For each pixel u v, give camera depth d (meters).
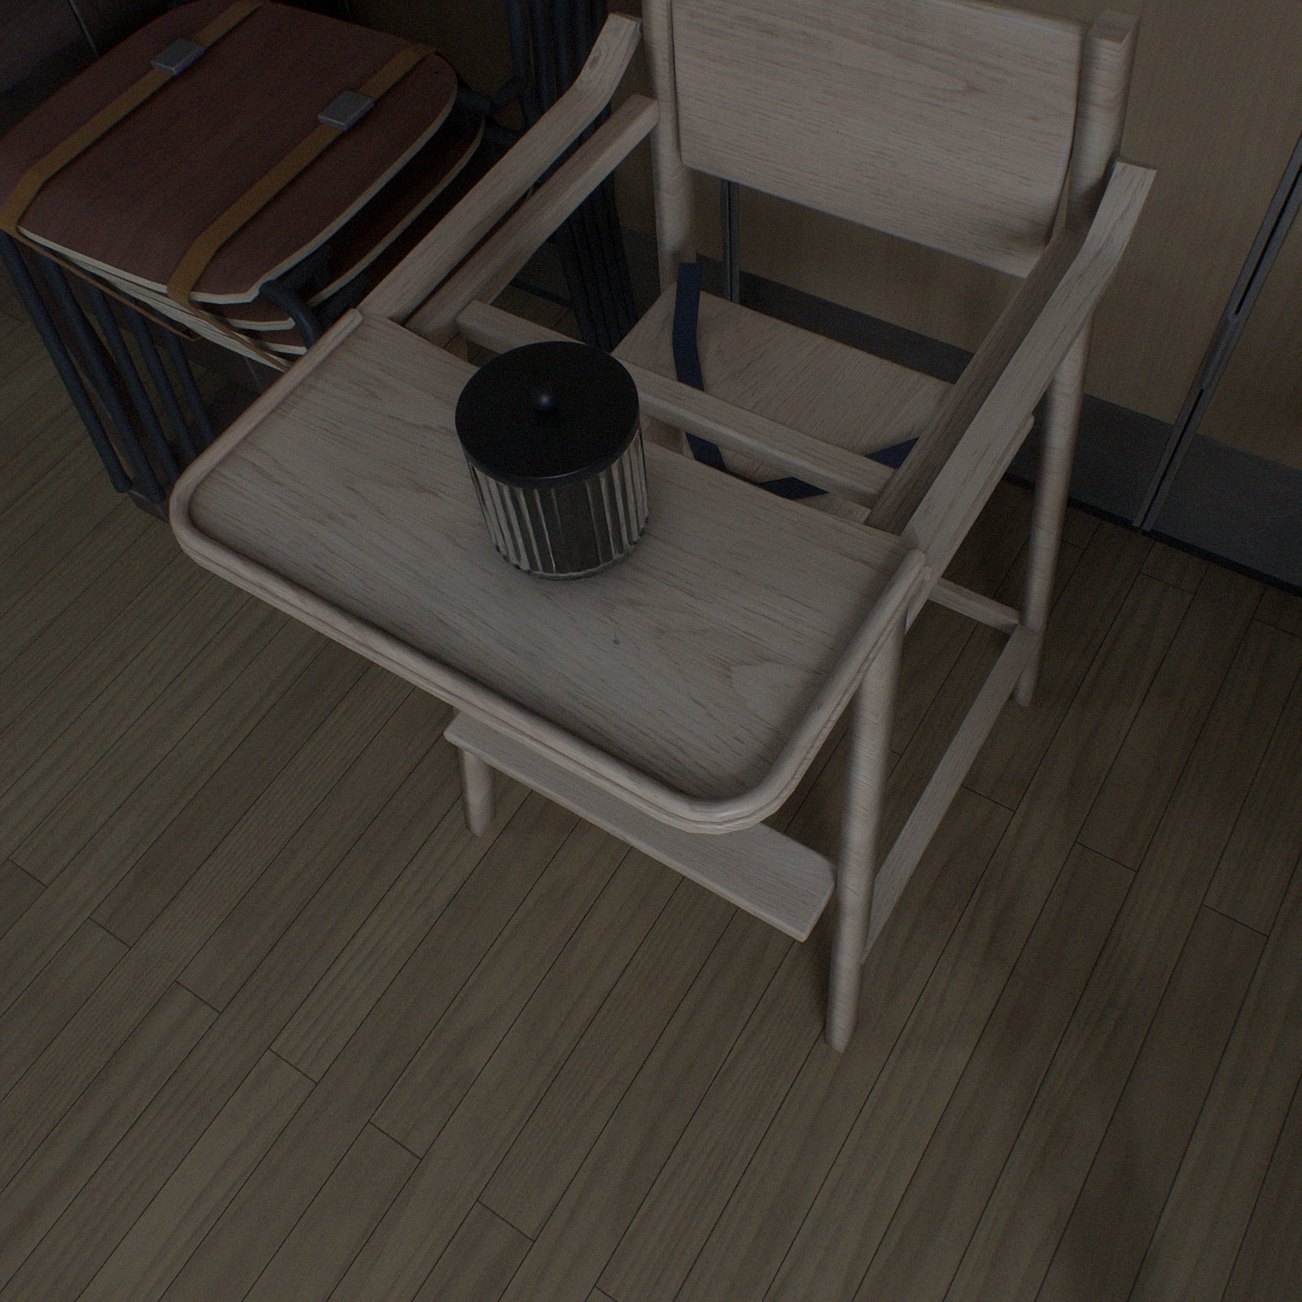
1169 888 1.365
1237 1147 1.218
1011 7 0.760
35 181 1.116
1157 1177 1.210
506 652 0.672
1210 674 1.504
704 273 1.685
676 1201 1.233
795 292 1.615
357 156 1.103
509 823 1.472
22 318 2.040
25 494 1.825
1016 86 0.790
